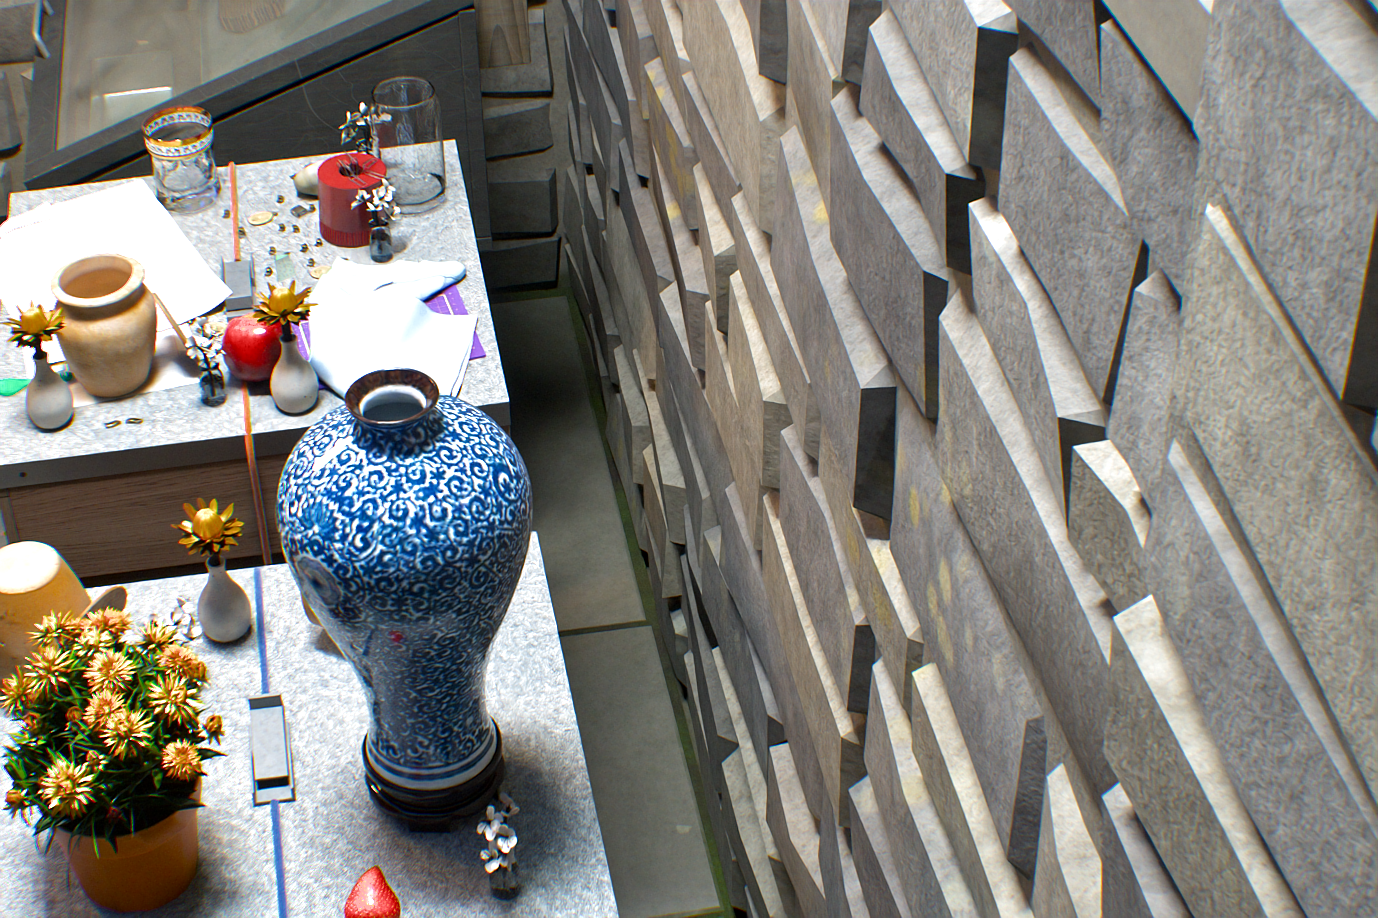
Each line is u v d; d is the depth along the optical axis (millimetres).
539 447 3727
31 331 2273
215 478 2360
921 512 1742
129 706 1753
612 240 3382
